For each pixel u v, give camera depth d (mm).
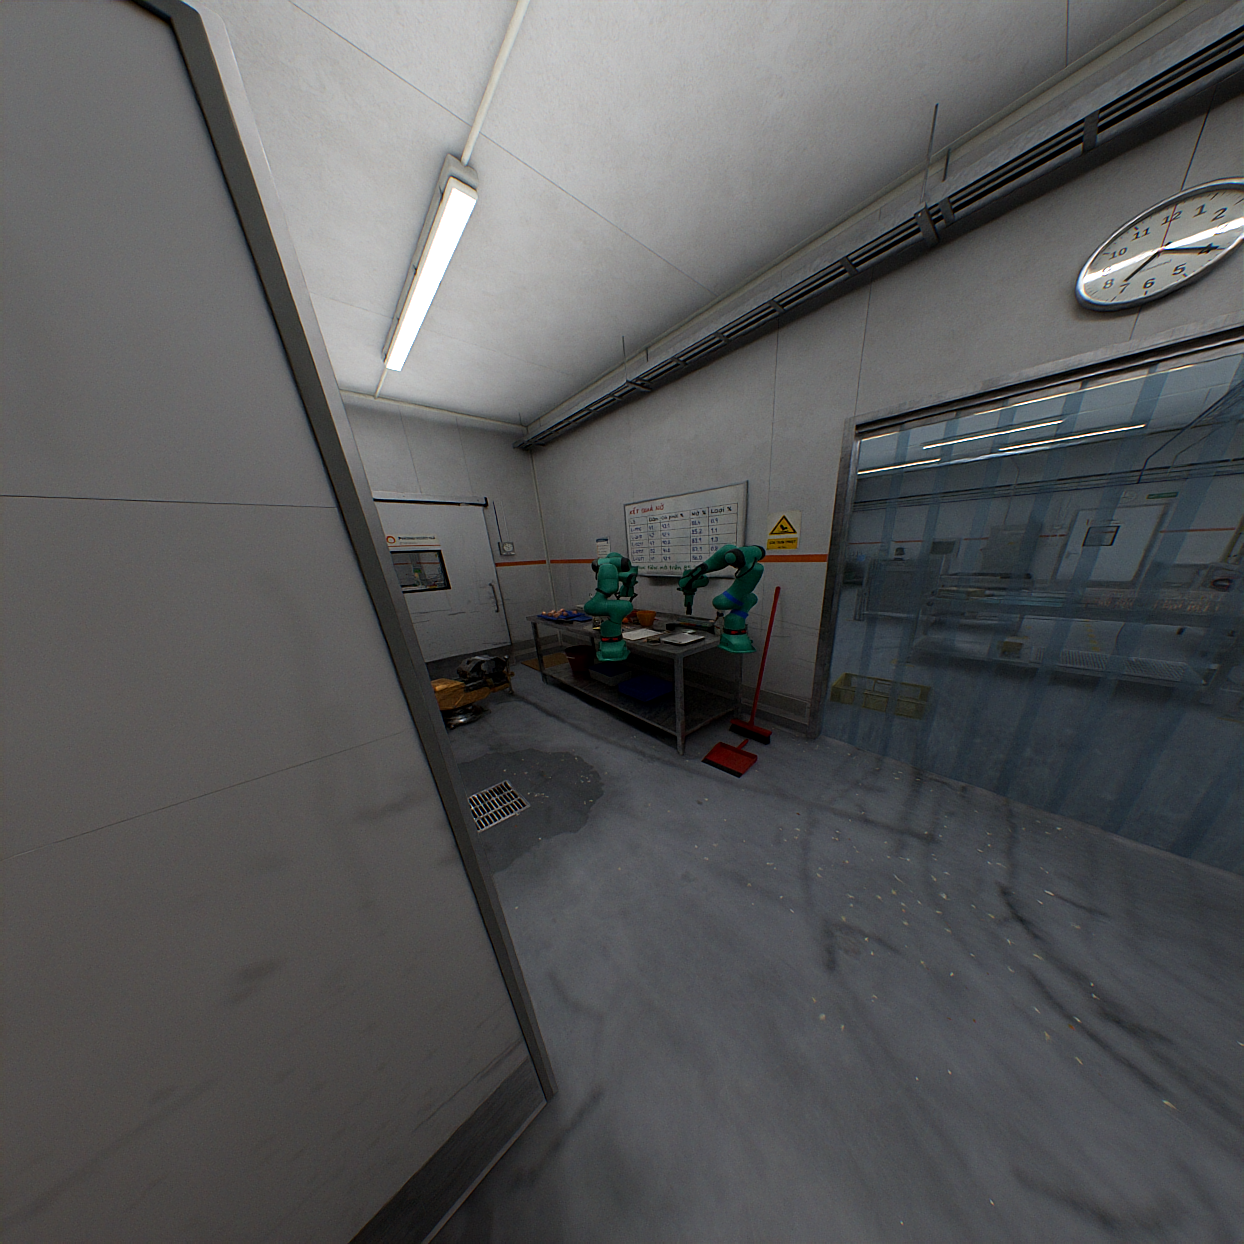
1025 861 1354
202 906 345
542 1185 705
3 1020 280
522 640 4128
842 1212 663
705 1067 856
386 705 417
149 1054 342
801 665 2177
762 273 1723
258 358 298
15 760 260
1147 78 861
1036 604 2909
